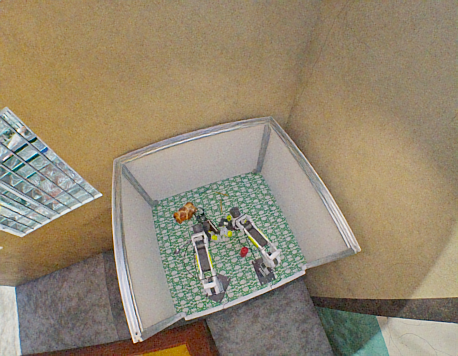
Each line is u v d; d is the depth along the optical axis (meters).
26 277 1.578
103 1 0.256
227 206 1.453
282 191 1.318
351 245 0.697
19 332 1.349
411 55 0.290
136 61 0.513
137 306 0.605
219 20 0.469
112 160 0.942
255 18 0.489
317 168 1.132
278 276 1.233
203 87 0.777
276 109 1.092
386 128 0.534
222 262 1.268
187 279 1.208
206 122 1.013
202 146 1.101
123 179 0.962
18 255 1.127
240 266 1.259
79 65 0.400
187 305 1.131
